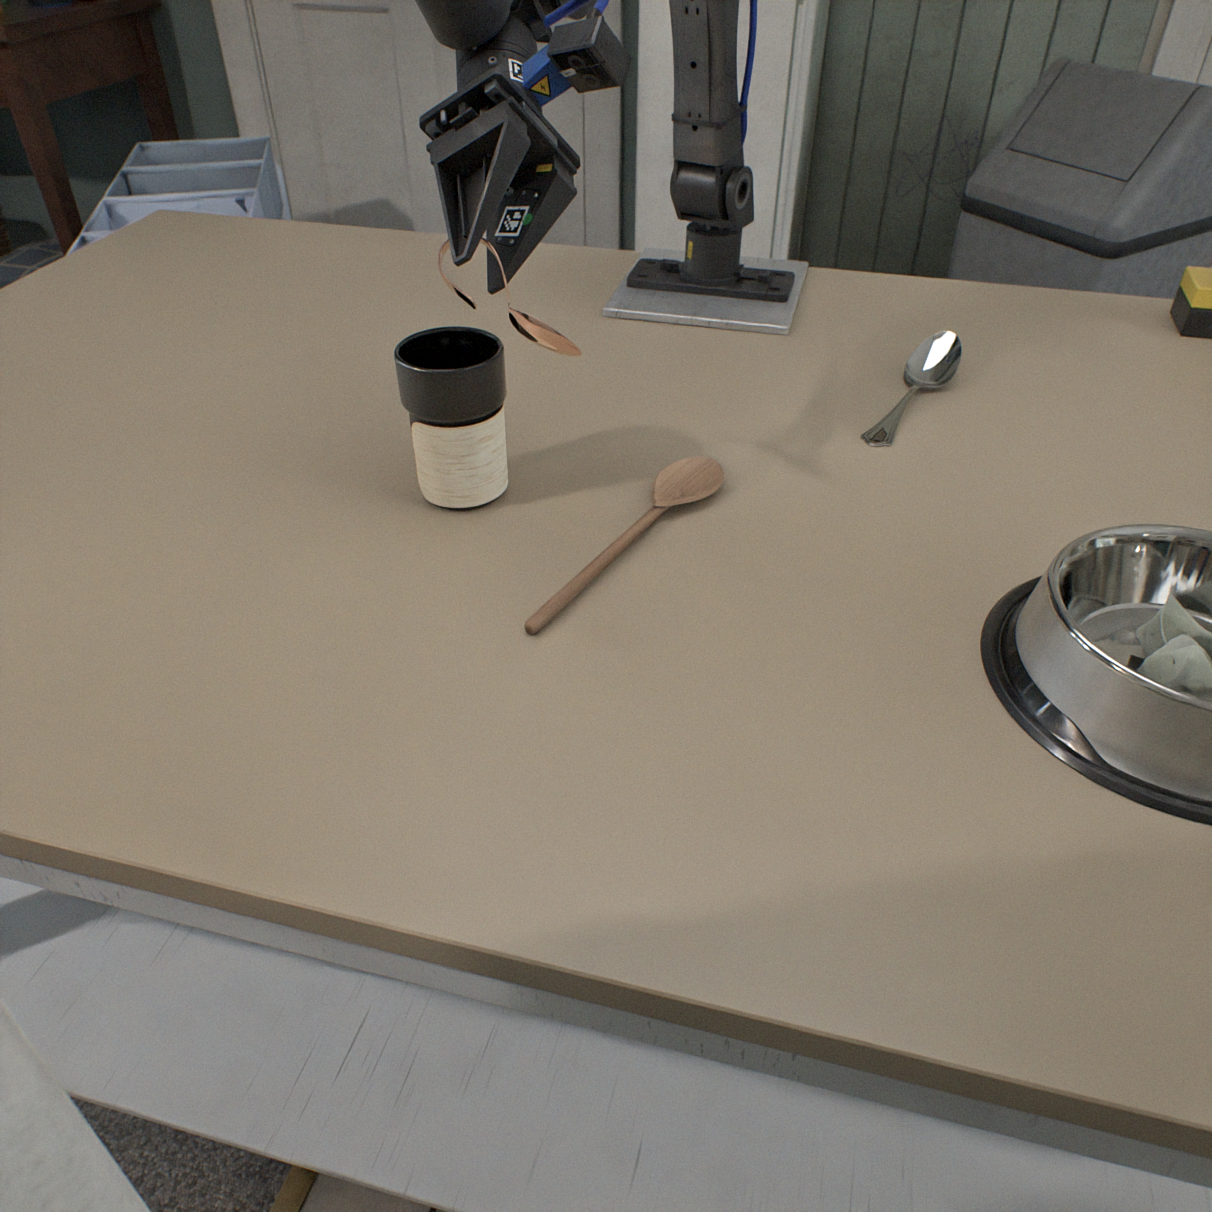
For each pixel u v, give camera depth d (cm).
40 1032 102.4
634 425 92.8
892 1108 96.1
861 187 226.5
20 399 97.3
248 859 54.4
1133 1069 45.1
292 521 80.4
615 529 79.3
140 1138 116.8
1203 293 104.9
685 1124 95.0
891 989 48.2
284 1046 101.2
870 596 72.4
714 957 49.6
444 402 74.2
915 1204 89.5
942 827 55.9
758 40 166.9
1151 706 56.5
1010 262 191.5
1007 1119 48.6
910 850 54.7
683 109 102.3
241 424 93.2
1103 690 58.4
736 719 62.7
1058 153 182.4
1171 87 171.8
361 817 56.6
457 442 76.7
